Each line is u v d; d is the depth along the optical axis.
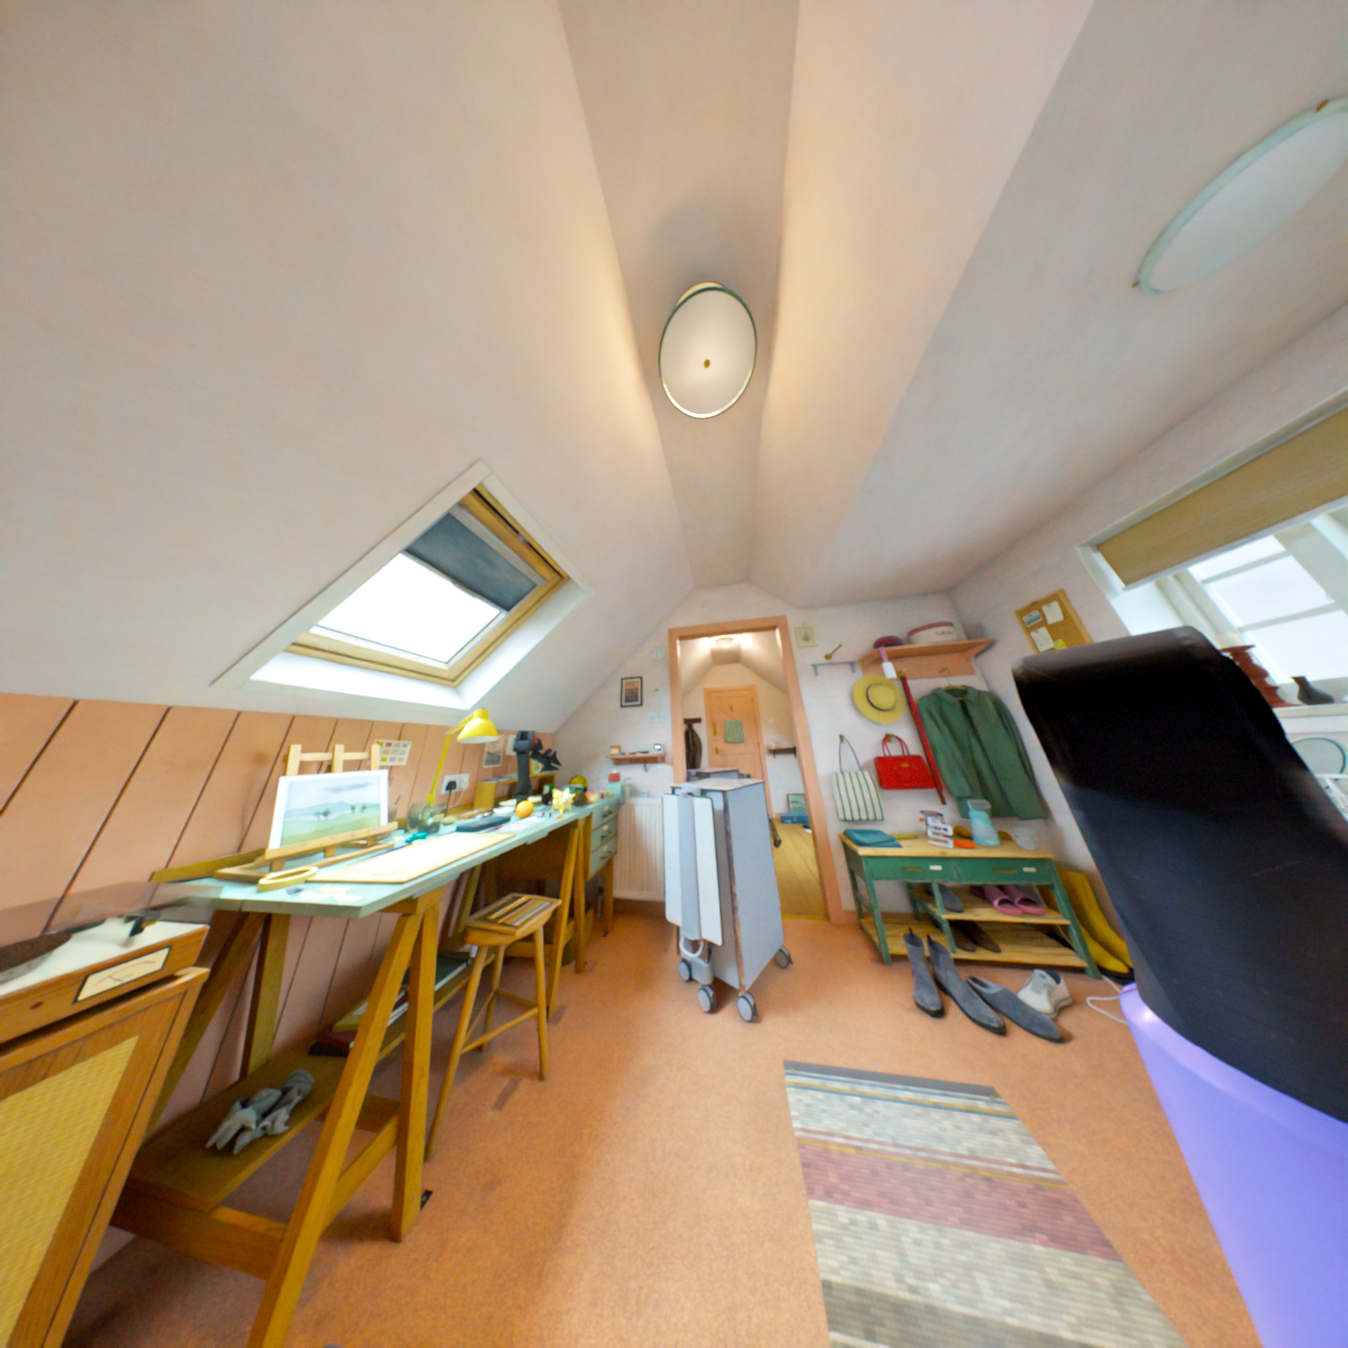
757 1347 0.531
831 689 2.205
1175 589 1.278
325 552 0.831
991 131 0.569
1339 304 0.796
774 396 1.222
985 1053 1.004
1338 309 0.806
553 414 1.019
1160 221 0.652
